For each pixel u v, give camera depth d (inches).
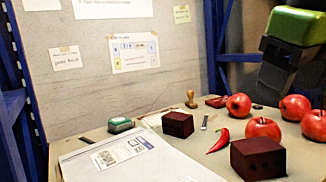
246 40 42.83
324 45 7.96
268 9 45.60
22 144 18.83
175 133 19.79
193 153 16.68
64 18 24.41
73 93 25.96
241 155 12.68
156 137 19.08
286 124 19.90
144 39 30.24
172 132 20.04
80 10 25.17
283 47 8.25
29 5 22.40
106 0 26.67
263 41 9.10
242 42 42.23
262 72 9.73
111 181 13.34
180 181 12.51
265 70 9.55
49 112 24.77
